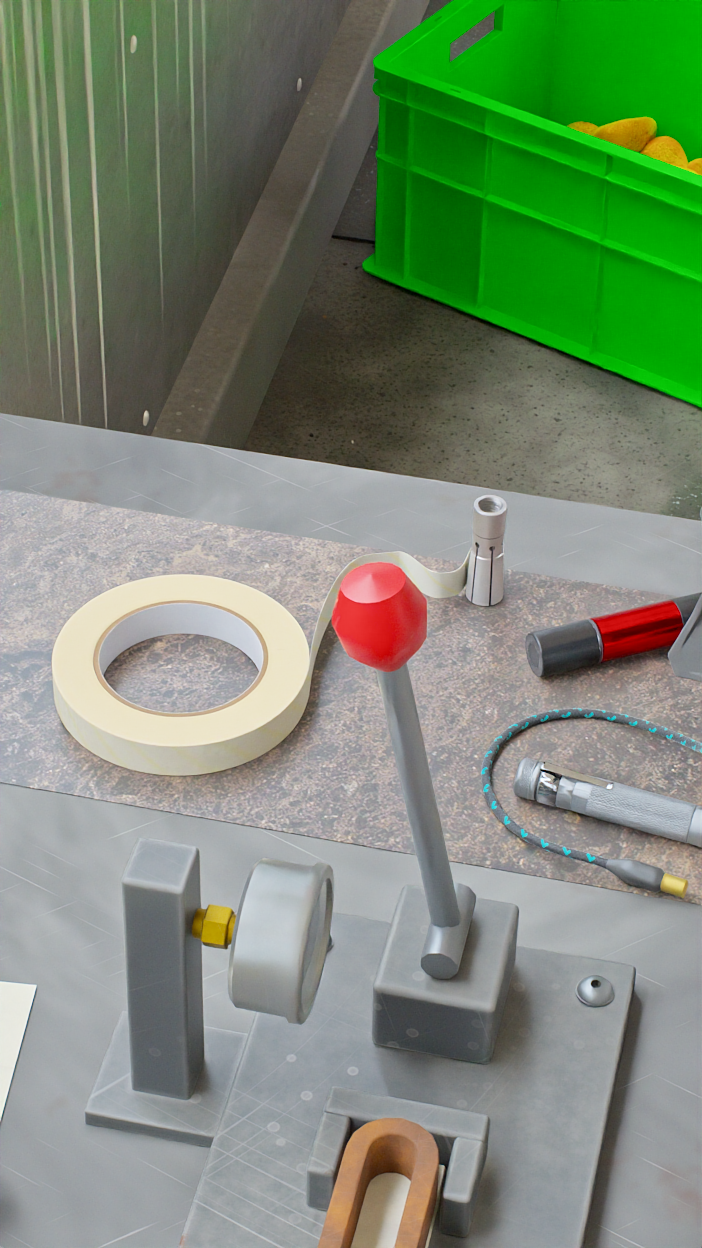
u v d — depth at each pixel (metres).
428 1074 1.137
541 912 1.224
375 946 1.188
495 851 1.251
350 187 3.299
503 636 1.360
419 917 1.153
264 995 1.054
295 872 1.064
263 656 1.316
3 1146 1.122
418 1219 1.042
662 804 1.250
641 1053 1.165
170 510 1.428
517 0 3.206
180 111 2.645
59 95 2.246
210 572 1.391
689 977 1.198
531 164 2.972
